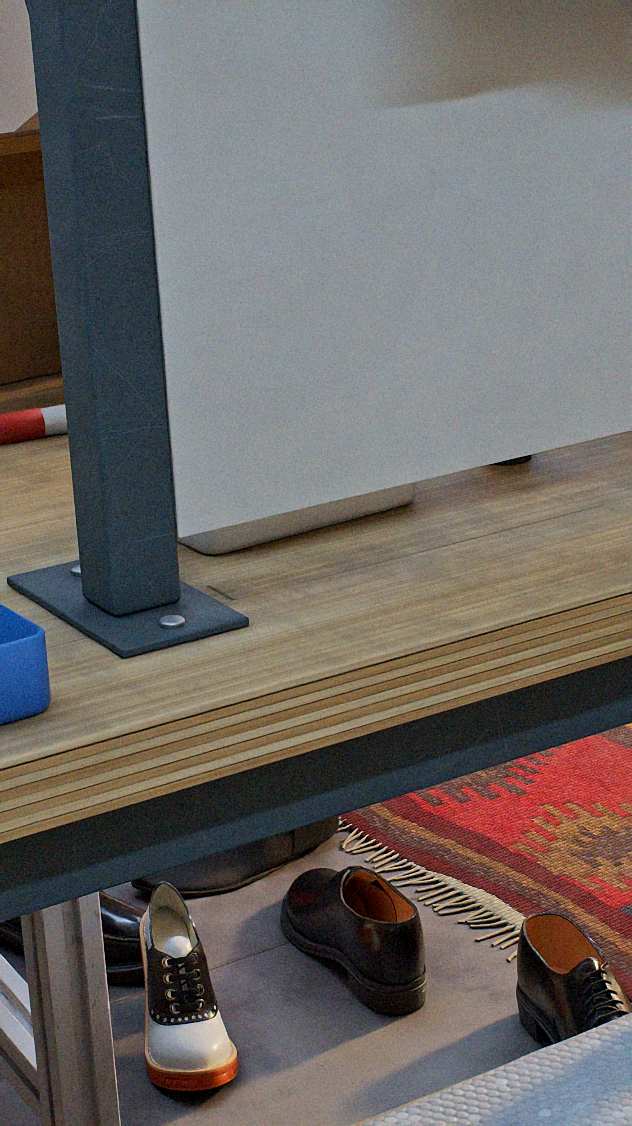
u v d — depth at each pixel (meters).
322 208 0.867
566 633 0.873
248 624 0.862
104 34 0.802
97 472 0.850
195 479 0.868
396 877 2.607
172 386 0.853
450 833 2.699
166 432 0.857
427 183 0.890
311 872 2.546
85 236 0.819
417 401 0.914
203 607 0.874
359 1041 2.281
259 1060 2.257
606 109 0.926
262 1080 2.222
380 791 0.916
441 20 0.874
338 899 2.377
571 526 0.954
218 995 2.382
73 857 0.847
